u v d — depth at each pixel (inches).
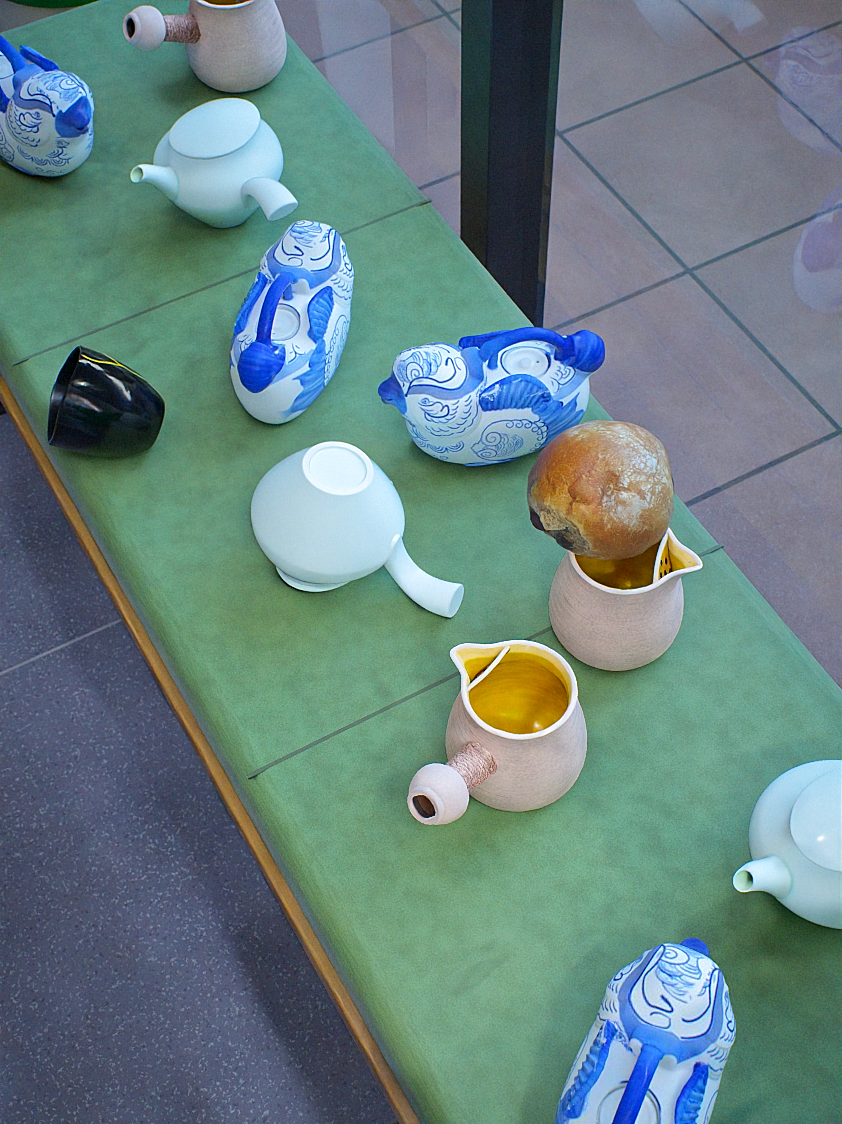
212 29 59.33
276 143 55.91
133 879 61.70
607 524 42.66
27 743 65.24
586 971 41.11
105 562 51.90
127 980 59.37
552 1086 39.43
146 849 62.42
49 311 55.07
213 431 51.82
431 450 49.45
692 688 45.93
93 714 65.98
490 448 49.19
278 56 60.87
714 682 46.03
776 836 39.91
